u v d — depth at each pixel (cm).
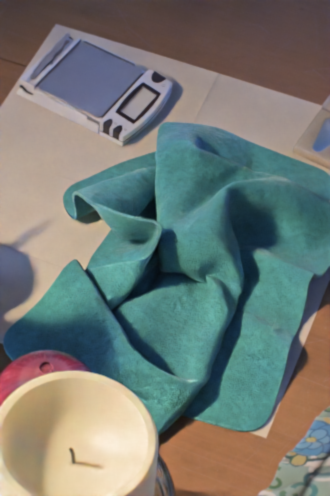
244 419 100.7
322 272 108.9
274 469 98.5
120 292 104.7
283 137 118.6
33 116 118.5
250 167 115.8
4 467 78.1
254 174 113.1
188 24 126.9
